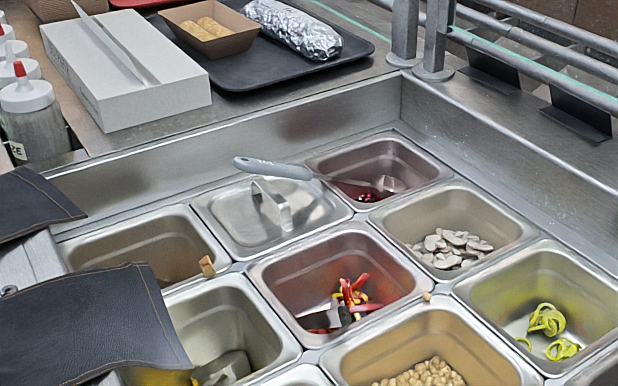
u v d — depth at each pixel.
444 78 1.017
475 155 0.956
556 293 0.827
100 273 0.659
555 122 0.910
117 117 0.871
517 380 0.652
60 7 1.101
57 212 0.735
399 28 1.053
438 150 1.005
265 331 0.717
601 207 0.789
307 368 0.651
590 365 0.657
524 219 0.860
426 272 0.772
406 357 0.733
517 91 0.991
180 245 0.885
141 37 1.027
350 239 0.843
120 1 1.310
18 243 0.678
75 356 0.541
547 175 0.848
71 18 1.120
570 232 0.837
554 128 0.896
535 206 0.884
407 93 1.050
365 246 0.842
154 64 0.941
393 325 0.702
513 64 1.056
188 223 0.857
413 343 0.730
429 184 0.926
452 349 0.737
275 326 0.698
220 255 0.794
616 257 0.793
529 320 0.828
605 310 0.770
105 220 0.848
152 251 0.874
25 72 0.790
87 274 0.649
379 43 1.147
